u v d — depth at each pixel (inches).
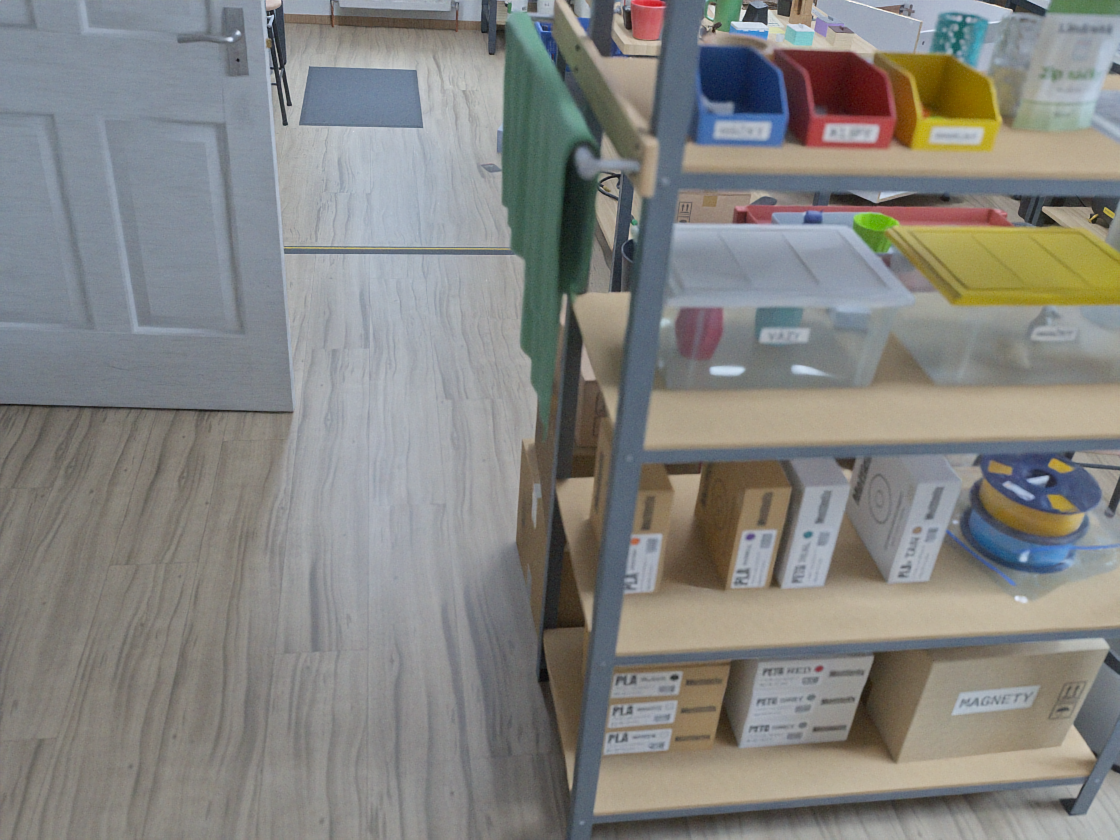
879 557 71.65
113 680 84.45
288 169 178.57
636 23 122.70
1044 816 79.92
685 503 76.34
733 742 77.65
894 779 75.89
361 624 91.53
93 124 99.02
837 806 79.34
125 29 95.02
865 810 79.22
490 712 84.46
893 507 69.51
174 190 103.07
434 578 97.03
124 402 115.57
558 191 49.59
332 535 101.02
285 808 75.84
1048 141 53.88
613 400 58.77
